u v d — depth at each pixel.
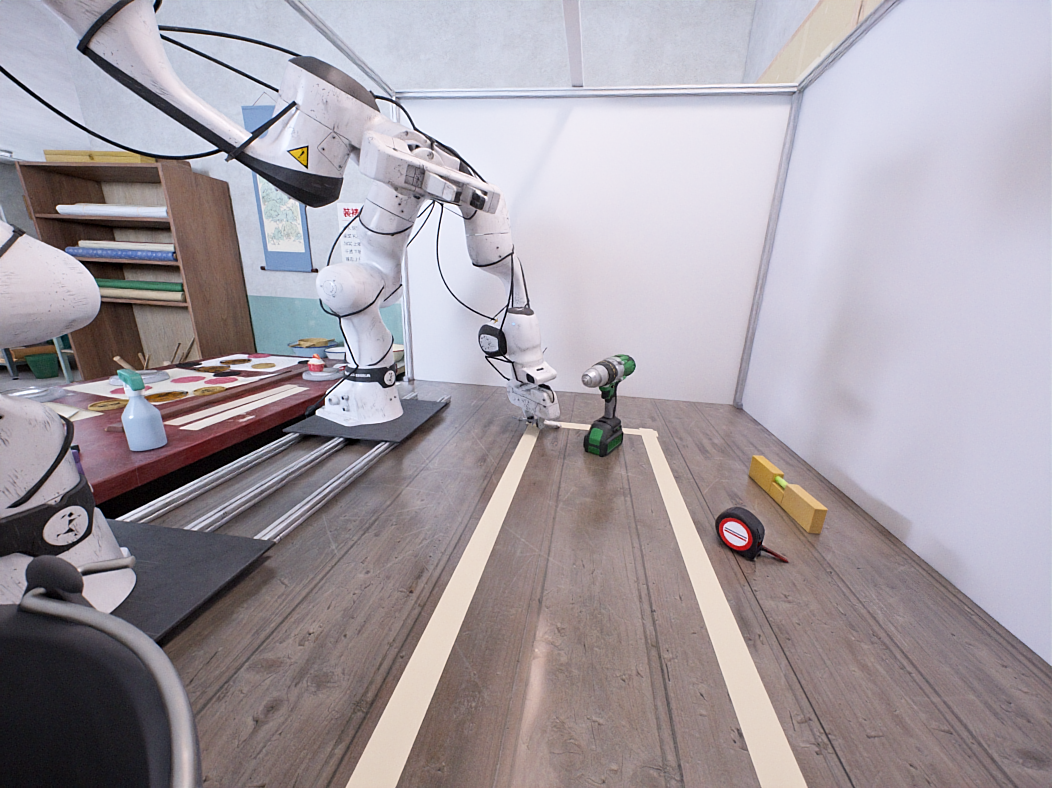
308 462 0.764
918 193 0.647
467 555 0.549
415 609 0.457
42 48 3.125
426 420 0.993
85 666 0.129
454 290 1.352
